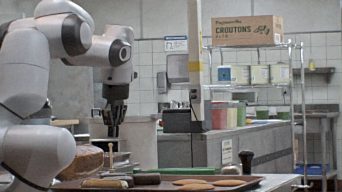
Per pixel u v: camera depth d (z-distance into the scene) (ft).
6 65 6.310
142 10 32.882
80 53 6.718
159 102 32.725
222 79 30.015
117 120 8.522
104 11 33.349
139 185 7.604
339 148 30.726
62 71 28.963
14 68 6.281
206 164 16.417
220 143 17.227
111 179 7.096
